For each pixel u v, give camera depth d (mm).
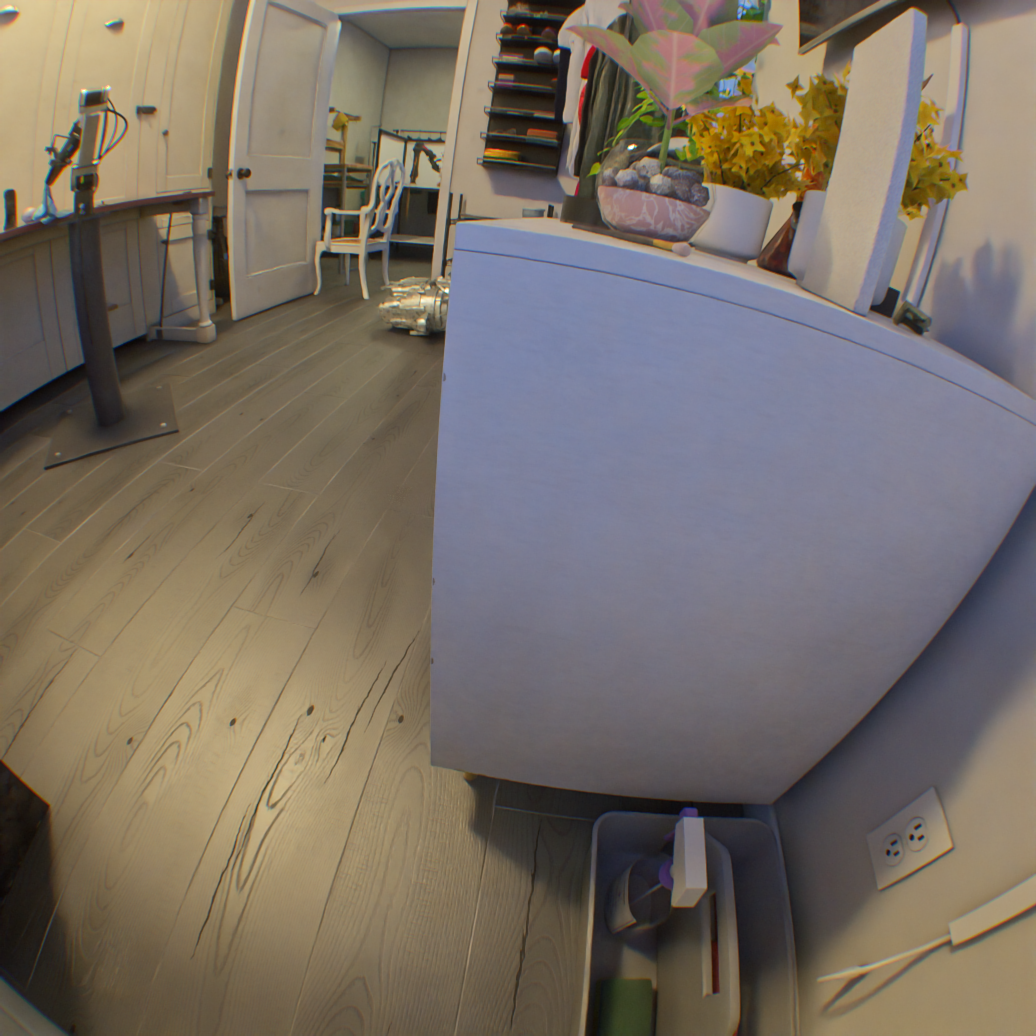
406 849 576
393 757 689
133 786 531
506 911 525
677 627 396
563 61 1829
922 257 445
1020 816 220
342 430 1505
